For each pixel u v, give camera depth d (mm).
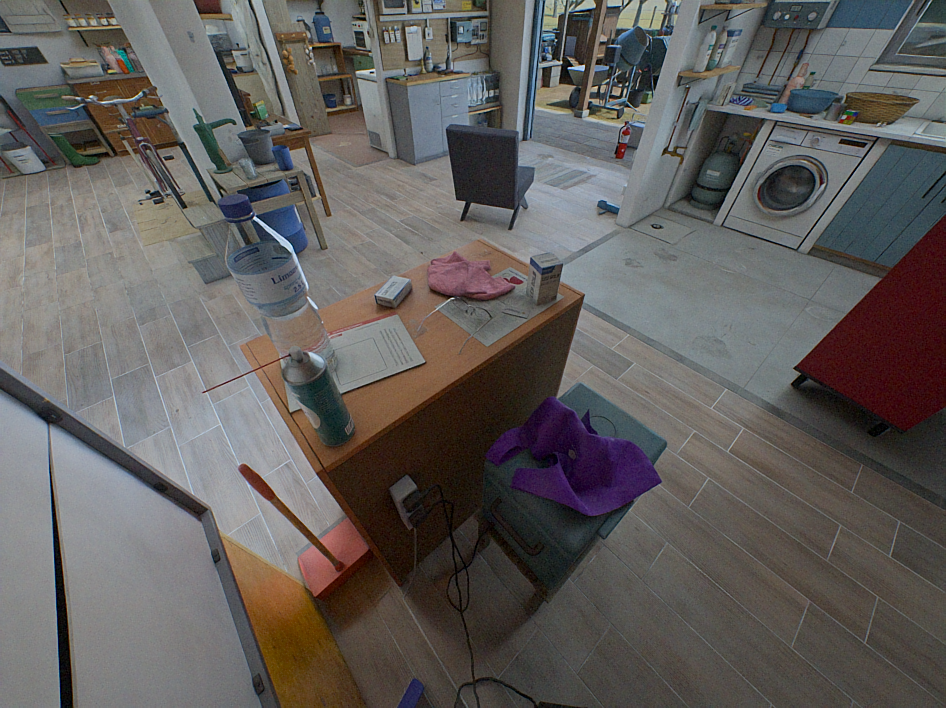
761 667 1134
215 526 758
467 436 968
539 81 7870
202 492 1557
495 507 935
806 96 2543
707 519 1454
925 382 1434
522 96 4816
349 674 1111
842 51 2611
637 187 2998
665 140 2843
